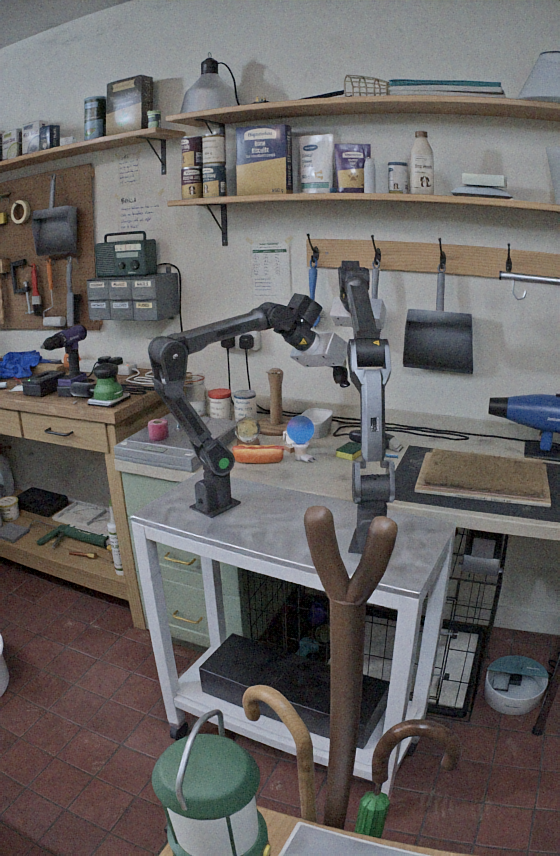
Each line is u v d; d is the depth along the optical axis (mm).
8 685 1876
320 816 1427
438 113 1654
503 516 1438
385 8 1580
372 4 1589
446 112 1623
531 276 1315
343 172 1693
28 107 2194
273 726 1509
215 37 1817
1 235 2446
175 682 1621
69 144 1961
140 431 1914
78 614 2310
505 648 2062
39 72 2114
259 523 1383
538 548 2033
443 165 1723
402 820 1392
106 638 2175
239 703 1572
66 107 2129
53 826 1332
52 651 2080
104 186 2194
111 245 2141
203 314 2225
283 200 1770
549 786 1428
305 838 530
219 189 1840
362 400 1230
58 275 2392
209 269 2152
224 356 2252
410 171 1619
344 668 451
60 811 1388
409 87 1486
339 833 538
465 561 1581
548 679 1875
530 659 1864
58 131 2103
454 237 1794
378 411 1224
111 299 2177
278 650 1671
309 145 1787
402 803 1451
